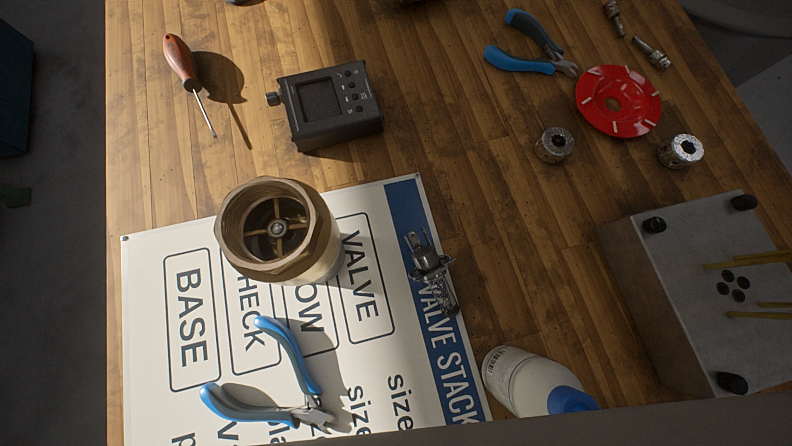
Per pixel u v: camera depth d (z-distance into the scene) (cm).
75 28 136.5
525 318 25.9
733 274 22.9
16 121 115.3
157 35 32.4
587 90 31.3
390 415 23.3
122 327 24.3
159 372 23.5
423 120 30.9
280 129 29.9
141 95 30.3
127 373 23.4
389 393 23.7
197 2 33.9
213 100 30.5
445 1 35.3
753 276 23.0
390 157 29.6
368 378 24.0
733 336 21.8
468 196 28.8
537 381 17.5
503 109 31.6
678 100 32.8
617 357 25.3
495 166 29.8
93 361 100.4
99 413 96.5
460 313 25.6
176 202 27.5
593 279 27.1
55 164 118.6
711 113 32.5
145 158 28.5
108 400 23.0
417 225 27.6
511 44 34.0
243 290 25.4
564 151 28.4
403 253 26.8
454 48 33.5
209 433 22.5
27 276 106.9
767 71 145.6
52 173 117.5
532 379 17.7
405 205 28.0
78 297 105.6
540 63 31.9
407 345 24.7
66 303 105.0
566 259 27.5
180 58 28.8
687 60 34.4
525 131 31.0
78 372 99.4
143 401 22.9
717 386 20.8
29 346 100.9
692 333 21.7
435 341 24.9
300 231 18.2
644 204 29.3
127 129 29.3
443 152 29.9
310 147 28.5
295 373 22.6
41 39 134.2
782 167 31.0
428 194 28.7
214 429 22.6
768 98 141.2
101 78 130.0
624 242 25.1
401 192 28.4
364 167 29.2
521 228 28.1
